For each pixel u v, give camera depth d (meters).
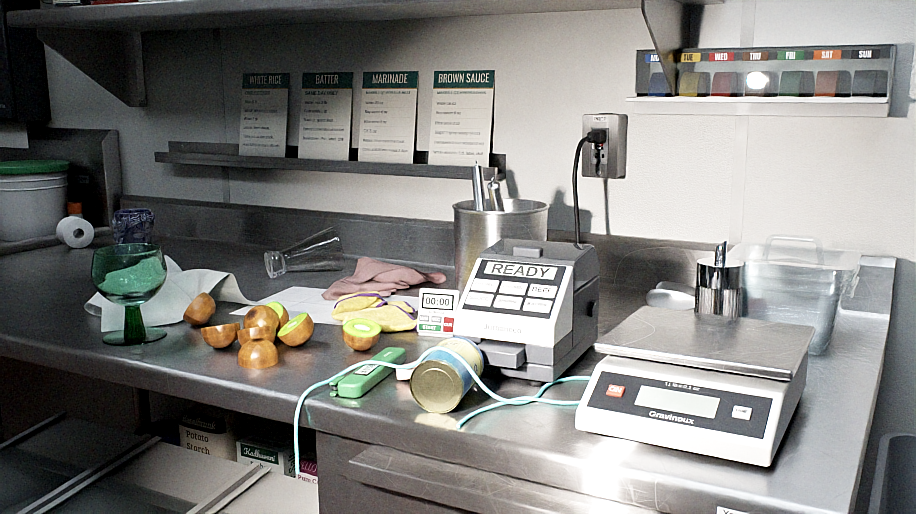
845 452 0.905
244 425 2.220
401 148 1.802
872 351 1.241
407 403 1.051
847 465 0.875
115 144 2.241
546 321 1.089
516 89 1.682
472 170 1.509
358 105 1.869
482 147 1.711
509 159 1.717
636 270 1.597
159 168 2.202
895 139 1.379
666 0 1.358
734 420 0.881
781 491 0.821
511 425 0.982
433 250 1.806
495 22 1.678
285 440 1.956
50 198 2.170
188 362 1.211
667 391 0.931
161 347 1.280
